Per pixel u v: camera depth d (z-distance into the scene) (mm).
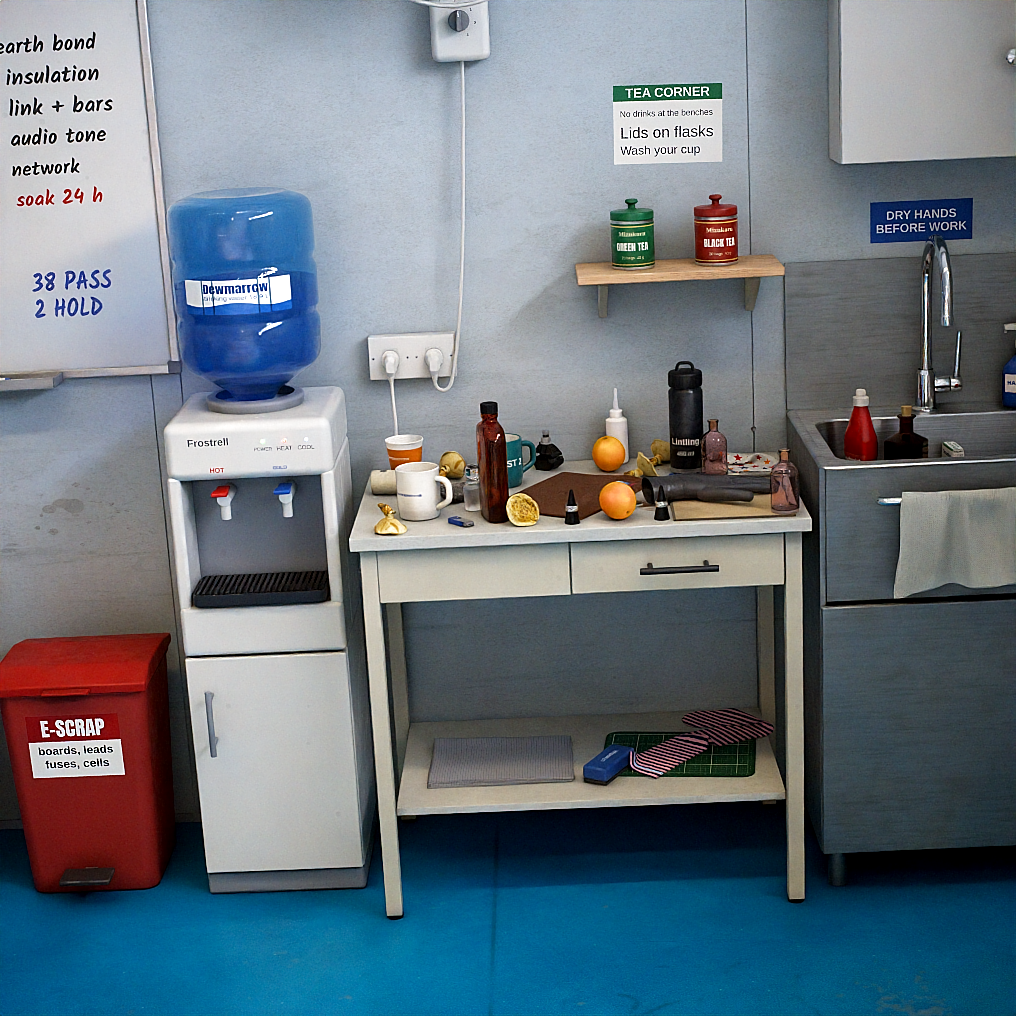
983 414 3704
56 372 3789
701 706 3981
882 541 3411
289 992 3346
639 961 3390
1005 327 3698
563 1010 3241
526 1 3605
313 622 3560
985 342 3761
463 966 3405
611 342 3778
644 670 3962
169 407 3824
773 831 3875
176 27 3626
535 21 3615
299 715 3608
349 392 3812
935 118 3505
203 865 3857
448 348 3749
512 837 3912
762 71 3635
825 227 3713
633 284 3747
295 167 3694
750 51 3625
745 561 3390
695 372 3638
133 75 3637
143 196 3698
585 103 3655
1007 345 3762
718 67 3634
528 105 3657
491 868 3779
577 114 3661
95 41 3621
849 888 3617
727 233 3591
